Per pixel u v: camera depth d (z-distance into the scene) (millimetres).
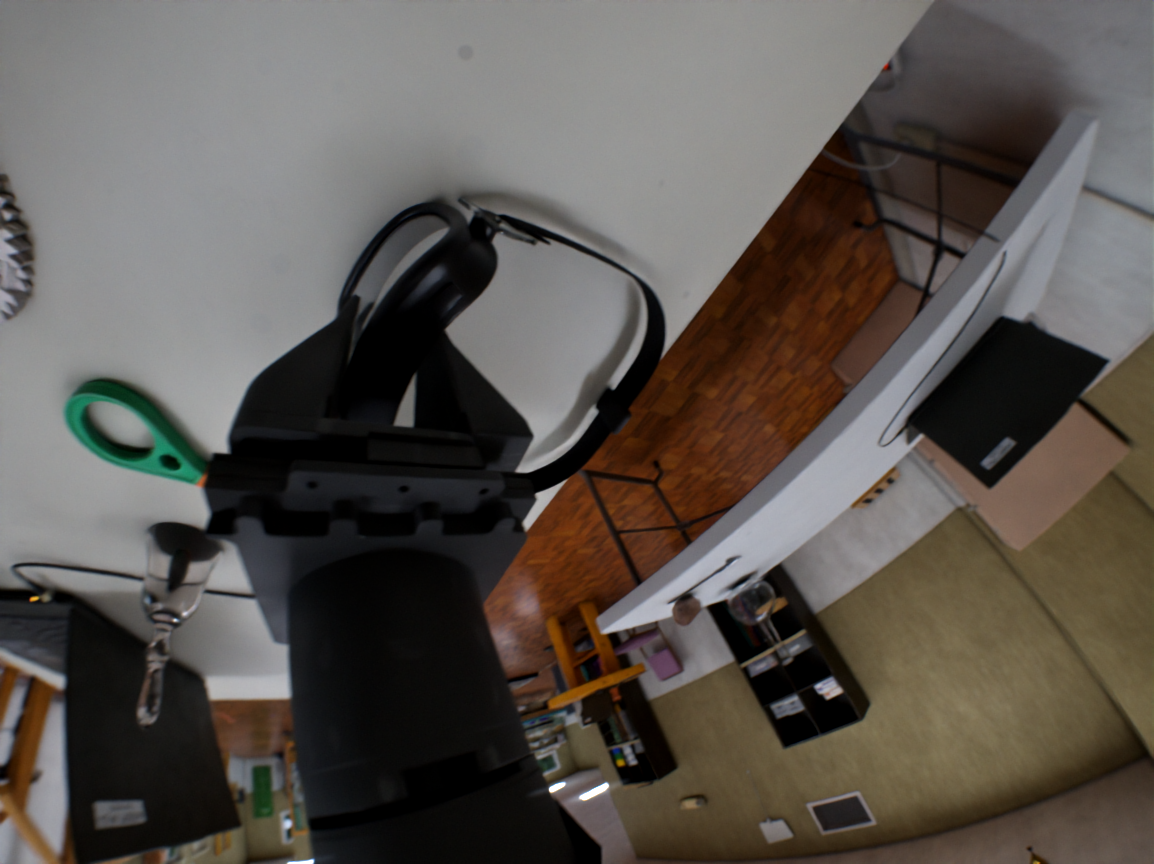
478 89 110
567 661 2728
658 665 3340
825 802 1857
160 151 72
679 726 3141
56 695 1310
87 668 158
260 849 4932
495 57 102
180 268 104
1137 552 660
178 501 180
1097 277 414
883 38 117
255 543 59
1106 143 211
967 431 520
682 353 1295
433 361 125
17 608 134
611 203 168
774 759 2308
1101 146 222
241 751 5205
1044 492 863
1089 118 187
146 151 69
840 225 1075
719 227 197
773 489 625
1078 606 832
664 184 168
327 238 130
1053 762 859
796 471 595
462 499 86
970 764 1229
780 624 2582
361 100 97
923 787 1393
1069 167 242
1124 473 718
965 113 419
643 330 239
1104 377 590
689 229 193
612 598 3280
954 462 1188
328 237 130
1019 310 554
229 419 164
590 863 57
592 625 2867
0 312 58
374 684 57
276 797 6185
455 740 56
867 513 2231
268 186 103
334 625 63
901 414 620
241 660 380
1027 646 1203
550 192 154
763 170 175
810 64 128
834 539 2402
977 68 311
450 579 86
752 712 2597
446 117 114
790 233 1044
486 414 104
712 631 3110
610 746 3455
